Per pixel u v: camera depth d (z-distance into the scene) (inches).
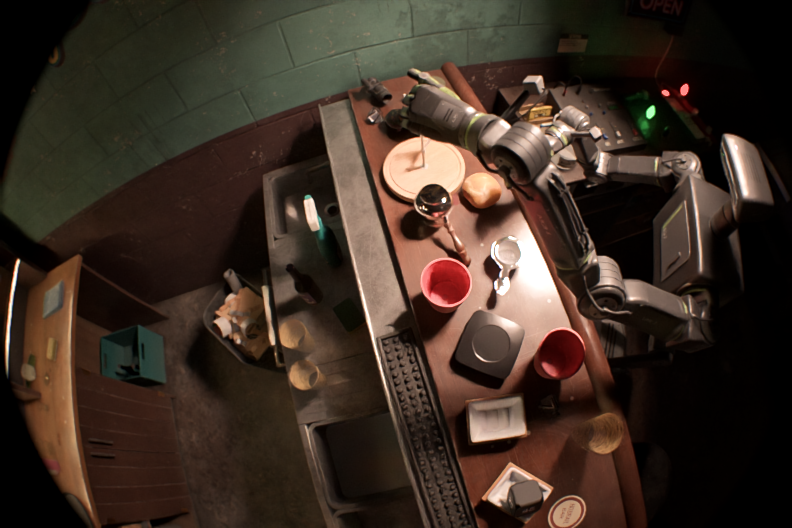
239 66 38.77
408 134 42.45
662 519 49.97
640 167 33.73
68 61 24.36
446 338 32.40
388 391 31.57
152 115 39.28
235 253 76.08
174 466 59.93
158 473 53.48
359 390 41.34
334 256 45.31
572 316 31.42
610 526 22.88
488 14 40.66
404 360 32.69
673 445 57.52
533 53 48.23
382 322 34.56
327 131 45.34
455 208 37.68
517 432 26.70
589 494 24.81
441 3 38.10
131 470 45.97
